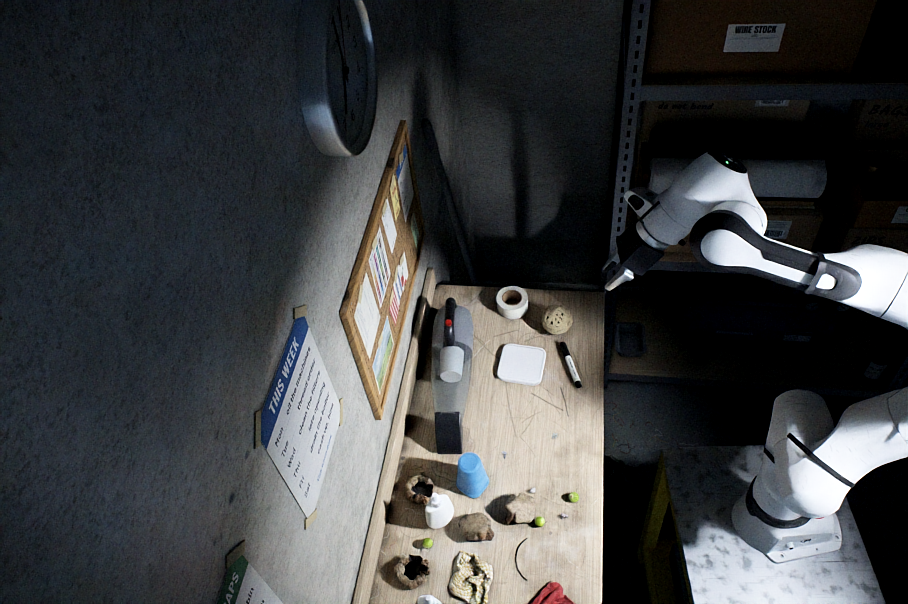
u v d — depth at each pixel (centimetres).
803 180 193.3
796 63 165.8
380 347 148.4
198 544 79.9
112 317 63.2
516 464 161.6
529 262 289.2
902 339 269.9
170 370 72.8
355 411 136.5
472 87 231.5
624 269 135.5
